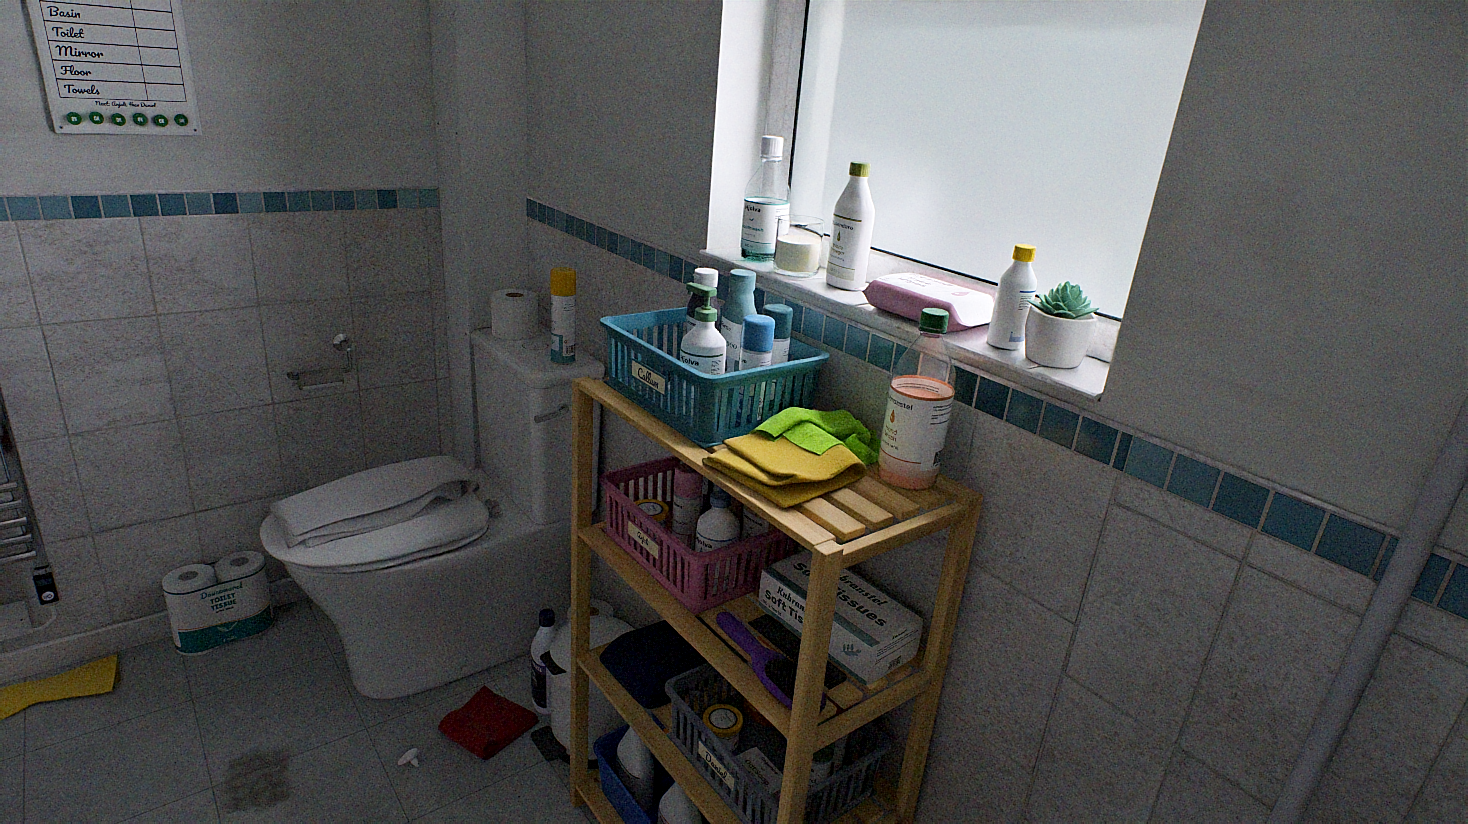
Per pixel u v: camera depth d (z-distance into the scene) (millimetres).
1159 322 910
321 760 1793
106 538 1955
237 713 1896
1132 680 1002
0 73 1580
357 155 2003
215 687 1964
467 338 2166
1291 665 856
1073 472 1017
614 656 1540
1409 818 797
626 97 1679
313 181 1965
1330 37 746
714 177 1505
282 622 2198
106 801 1658
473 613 1988
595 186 1841
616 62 1686
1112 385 965
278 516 1770
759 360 1196
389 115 2015
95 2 1616
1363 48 729
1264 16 783
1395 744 794
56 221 1700
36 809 1629
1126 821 1042
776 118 1507
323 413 2159
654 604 1295
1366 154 740
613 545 1438
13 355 1733
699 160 1522
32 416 1788
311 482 2202
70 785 1685
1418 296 728
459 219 2064
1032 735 1136
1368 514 786
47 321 1747
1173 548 934
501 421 2009
